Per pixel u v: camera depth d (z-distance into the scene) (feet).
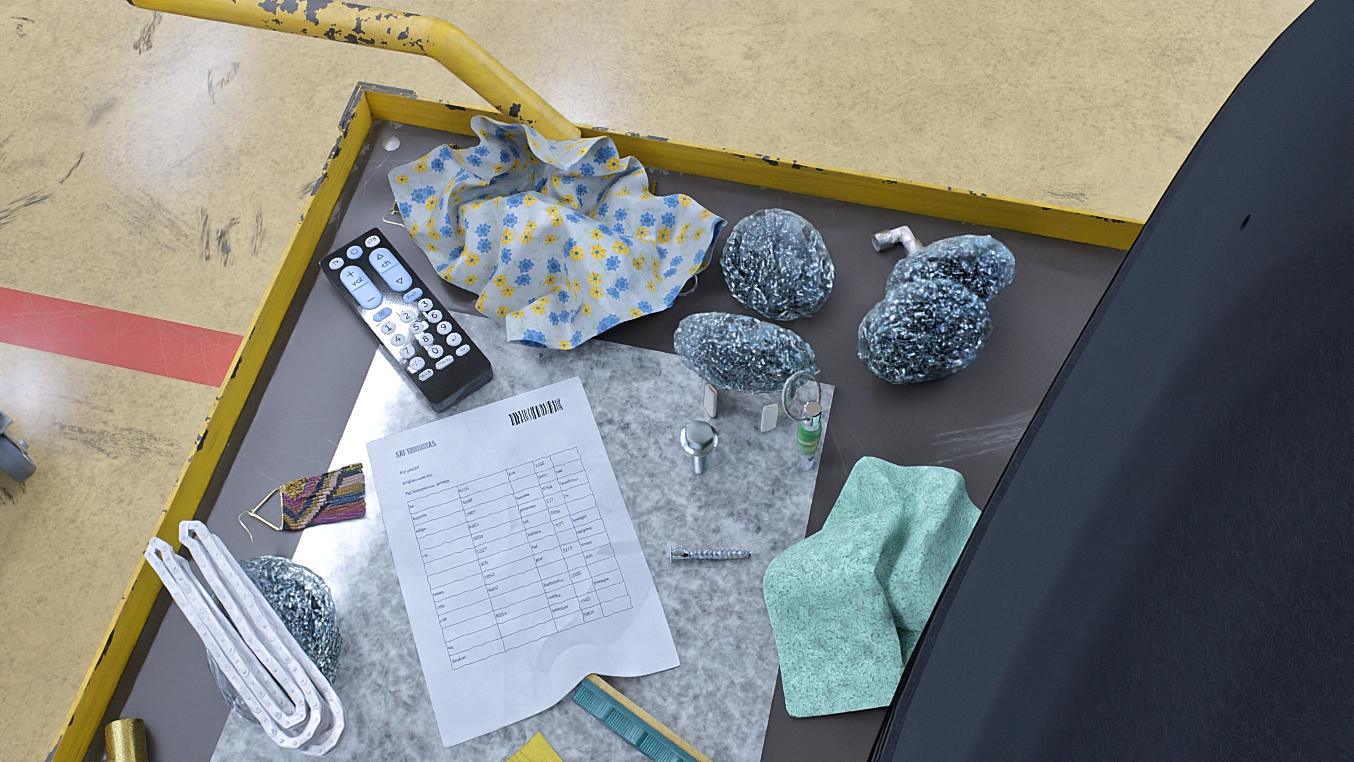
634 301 2.693
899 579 2.376
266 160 6.195
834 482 2.607
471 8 6.671
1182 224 1.594
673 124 6.255
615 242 2.710
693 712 2.377
